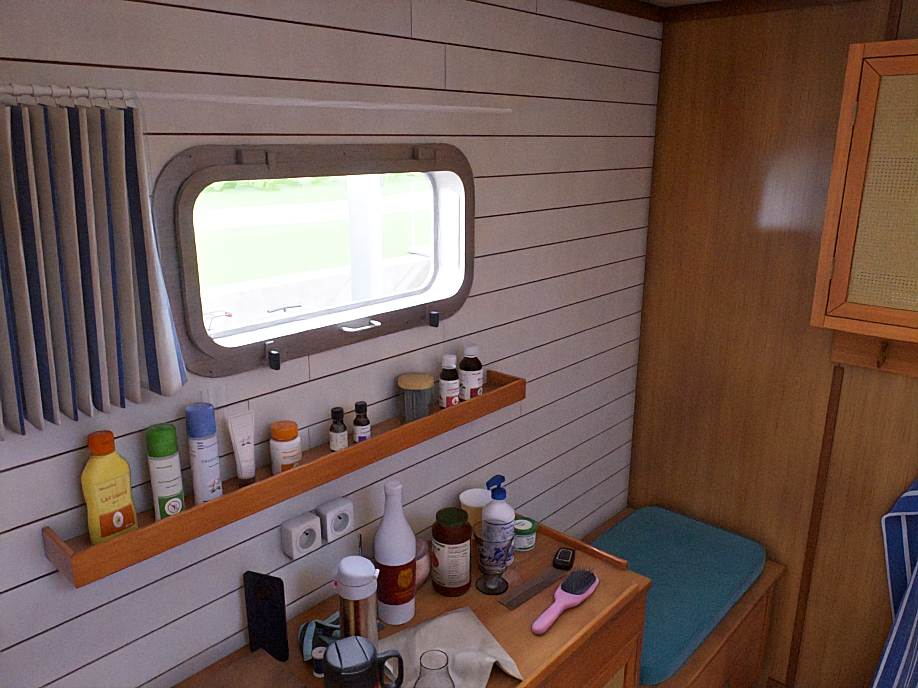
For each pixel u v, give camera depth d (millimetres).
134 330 970
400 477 1562
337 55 1238
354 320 1350
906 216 1519
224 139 1113
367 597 1173
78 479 1045
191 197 1068
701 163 2028
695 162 2039
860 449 1895
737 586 1912
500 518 1527
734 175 1972
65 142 834
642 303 2244
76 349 944
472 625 1349
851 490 1931
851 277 1613
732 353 2079
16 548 999
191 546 1206
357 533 1495
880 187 1539
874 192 1550
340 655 1061
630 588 1461
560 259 1862
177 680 1235
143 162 903
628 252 2120
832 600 2027
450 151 1479
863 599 1968
